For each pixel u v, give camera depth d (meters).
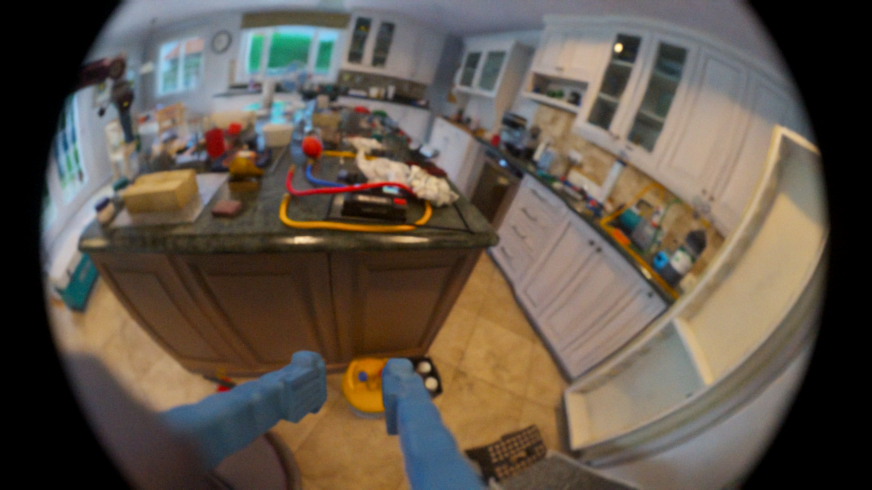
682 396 0.402
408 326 0.855
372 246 0.485
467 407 0.994
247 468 0.330
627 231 1.079
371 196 0.522
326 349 0.781
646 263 0.872
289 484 0.374
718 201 0.581
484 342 1.359
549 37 1.483
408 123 3.648
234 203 0.406
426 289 0.726
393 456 0.716
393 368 0.112
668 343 0.595
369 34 2.612
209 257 0.371
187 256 0.339
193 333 0.476
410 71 3.263
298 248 0.417
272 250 0.394
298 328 0.640
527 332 1.501
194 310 0.431
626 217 1.075
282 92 2.514
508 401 1.056
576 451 0.802
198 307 0.429
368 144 0.895
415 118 3.627
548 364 1.307
